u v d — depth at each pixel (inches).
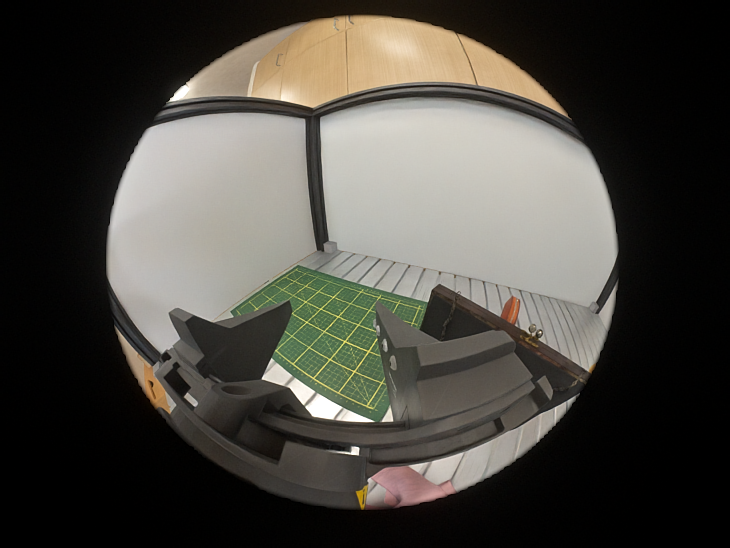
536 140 5.53
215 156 8.53
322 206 23.10
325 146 18.54
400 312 13.99
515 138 7.20
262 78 16.34
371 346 11.04
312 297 16.23
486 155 10.41
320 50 8.95
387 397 7.28
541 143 5.27
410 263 21.23
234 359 2.02
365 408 6.67
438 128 11.45
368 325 12.91
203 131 5.76
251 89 19.69
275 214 18.07
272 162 14.99
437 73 7.96
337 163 19.21
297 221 21.59
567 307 8.23
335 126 16.27
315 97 17.40
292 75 14.73
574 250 7.03
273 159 14.92
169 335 6.38
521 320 10.14
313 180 20.44
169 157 3.97
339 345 11.18
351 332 12.31
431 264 19.78
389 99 11.48
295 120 14.58
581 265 6.43
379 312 3.31
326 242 25.64
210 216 10.59
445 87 7.17
